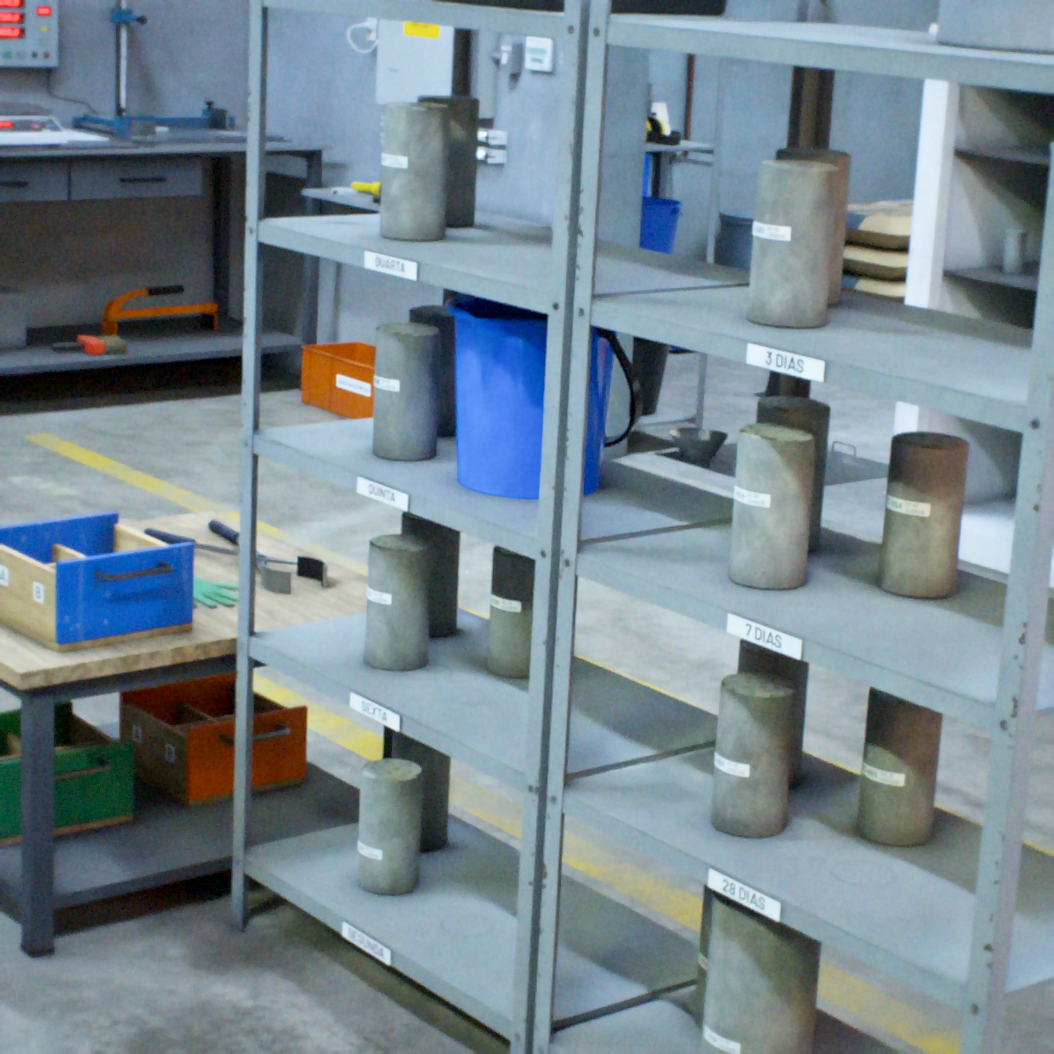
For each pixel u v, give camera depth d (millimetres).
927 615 2998
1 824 4082
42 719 3811
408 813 3847
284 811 4319
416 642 3778
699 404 7973
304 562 4349
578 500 3188
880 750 3135
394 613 3754
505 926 3777
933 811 3179
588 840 4526
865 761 3165
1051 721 5361
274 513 6845
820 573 3170
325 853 4032
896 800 3140
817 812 3265
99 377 8658
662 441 8068
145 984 3830
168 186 8033
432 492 3505
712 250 7853
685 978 3623
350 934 3761
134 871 4018
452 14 3287
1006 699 2635
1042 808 4817
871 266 10238
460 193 3789
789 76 10598
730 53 2865
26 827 3860
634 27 2995
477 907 3844
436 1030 3723
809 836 3176
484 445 3495
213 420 8036
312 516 6833
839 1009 3863
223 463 7425
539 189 7644
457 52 3939
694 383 9126
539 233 3778
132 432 7792
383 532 6697
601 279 3324
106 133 8266
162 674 3935
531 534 3294
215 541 4571
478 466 3512
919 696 2742
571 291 3166
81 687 3844
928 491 3036
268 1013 3751
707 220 10490
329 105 8528
